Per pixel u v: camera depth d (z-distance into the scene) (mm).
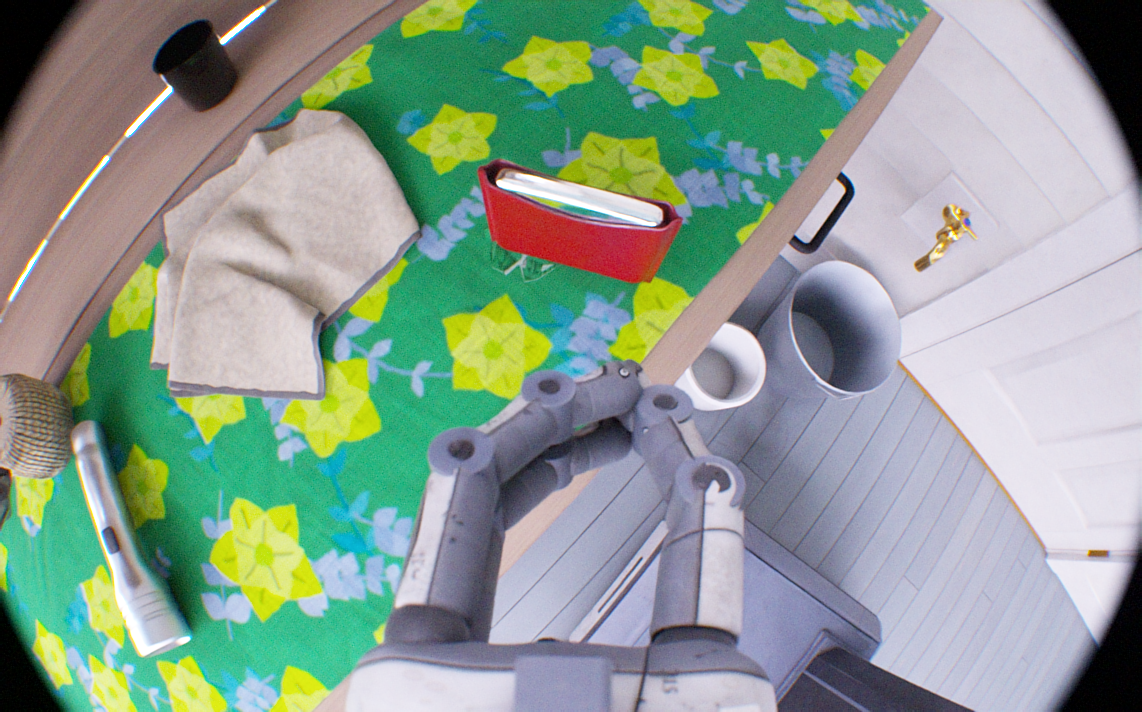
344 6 368
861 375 1072
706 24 369
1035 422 912
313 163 307
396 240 313
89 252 316
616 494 1154
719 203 332
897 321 985
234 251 301
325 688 262
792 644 845
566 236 273
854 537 1143
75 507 272
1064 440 850
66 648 245
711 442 1183
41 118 238
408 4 368
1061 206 533
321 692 261
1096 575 920
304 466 290
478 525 125
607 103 346
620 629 880
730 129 345
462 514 123
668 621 114
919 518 1154
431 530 122
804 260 1220
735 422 1193
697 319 317
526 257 318
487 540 127
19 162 241
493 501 135
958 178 692
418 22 361
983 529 1148
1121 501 731
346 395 300
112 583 263
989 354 925
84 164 314
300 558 279
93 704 237
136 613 223
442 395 302
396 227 313
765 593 866
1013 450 1040
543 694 67
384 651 92
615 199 241
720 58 361
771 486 1165
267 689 259
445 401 301
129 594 226
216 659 260
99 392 292
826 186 341
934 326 995
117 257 316
